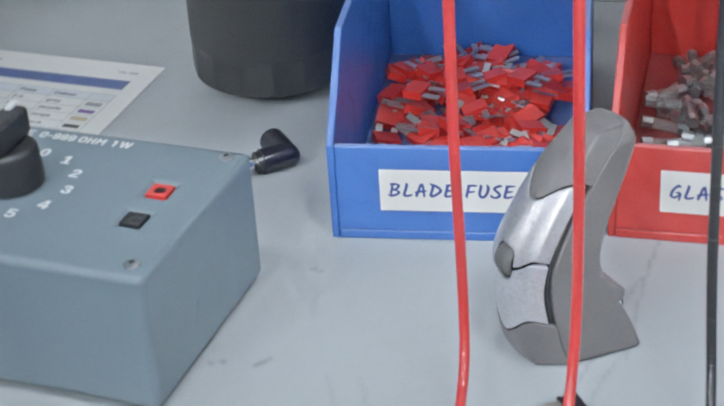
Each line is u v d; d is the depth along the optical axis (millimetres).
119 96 721
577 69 445
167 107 712
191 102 715
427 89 675
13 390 528
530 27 730
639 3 650
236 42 685
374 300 568
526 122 655
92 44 776
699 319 551
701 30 725
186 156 555
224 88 700
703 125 649
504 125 663
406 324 554
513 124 663
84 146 564
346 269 587
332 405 515
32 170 532
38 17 808
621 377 523
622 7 794
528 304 515
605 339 530
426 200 595
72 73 745
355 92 639
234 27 682
